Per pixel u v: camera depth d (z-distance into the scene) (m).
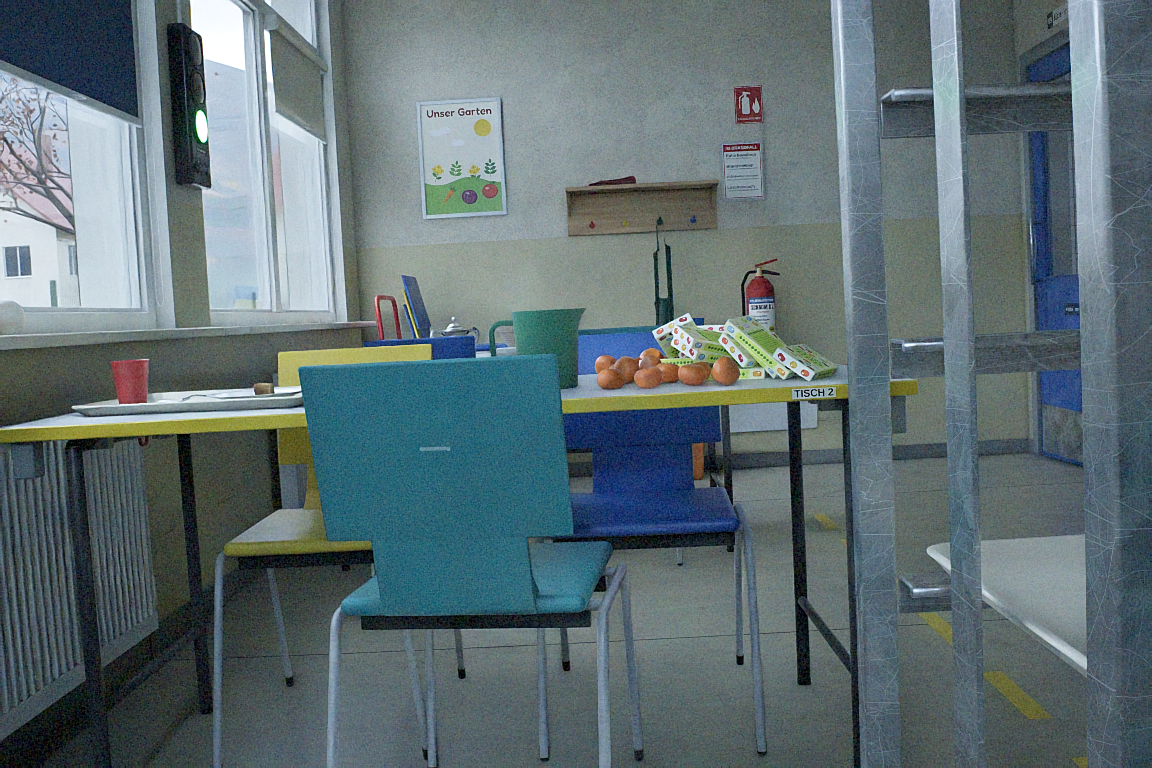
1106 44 0.364
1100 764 0.390
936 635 2.805
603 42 5.778
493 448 1.560
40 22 2.601
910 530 4.091
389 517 1.615
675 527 2.181
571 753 2.182
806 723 2.268
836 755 2.097
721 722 2.302
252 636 3.138
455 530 1.608
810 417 5.862
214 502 3.530
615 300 5.859
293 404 1.988
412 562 1.634
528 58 5.788
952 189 0.562
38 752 2.306
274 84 4.598
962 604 0.580
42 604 2.215
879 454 0.754
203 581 3.392
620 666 2.708
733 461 5.895
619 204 5.809
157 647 2.997
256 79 4.474
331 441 1.588
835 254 5.829
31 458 1.882
